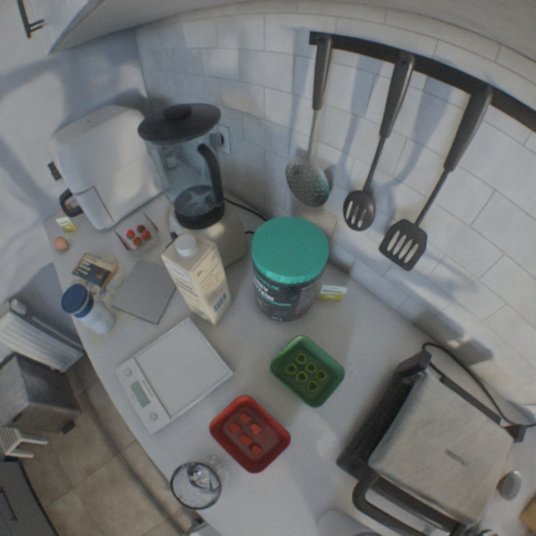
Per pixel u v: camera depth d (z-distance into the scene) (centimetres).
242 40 37.3
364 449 32.6
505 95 16.2
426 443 27.3
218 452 36.8
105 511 72.5
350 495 31.2
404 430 29.1
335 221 52.7
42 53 40.2
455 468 23.8
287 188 57.6
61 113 58.3
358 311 54.5
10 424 62.4
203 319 53.2
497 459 22.7
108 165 57.2
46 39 27.5
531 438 29.9
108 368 45.0
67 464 84.5
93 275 58.2
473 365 42.4
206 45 43.7
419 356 37.0
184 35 45.3
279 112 44.4
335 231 54.6
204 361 46.1
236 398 39.9
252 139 55.3
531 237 22.4
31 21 30.4
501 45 13.0
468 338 40.5
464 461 24.1
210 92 54.1
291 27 29.7
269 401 43.0
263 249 40.9
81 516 66.6
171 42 49.9
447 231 33.7
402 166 33.6
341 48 27.2
